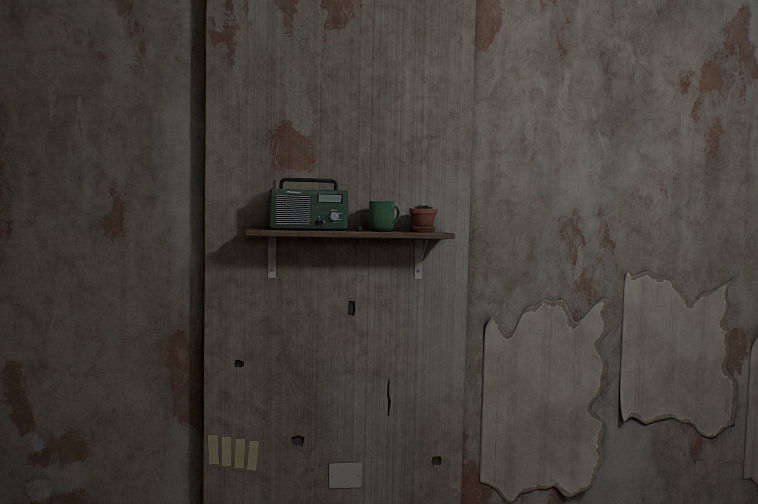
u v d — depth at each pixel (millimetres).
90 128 2167
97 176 2180
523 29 2349
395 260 2283
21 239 2159
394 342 2301
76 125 2161
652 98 2433
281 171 2210
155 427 2258
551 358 2440
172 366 2253
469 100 2284
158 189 2210
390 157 2258
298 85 2199
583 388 2465
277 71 2187
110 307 2212
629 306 2469
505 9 2335
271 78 2186
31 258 2168
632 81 2418
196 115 2212
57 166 2161
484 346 2400
